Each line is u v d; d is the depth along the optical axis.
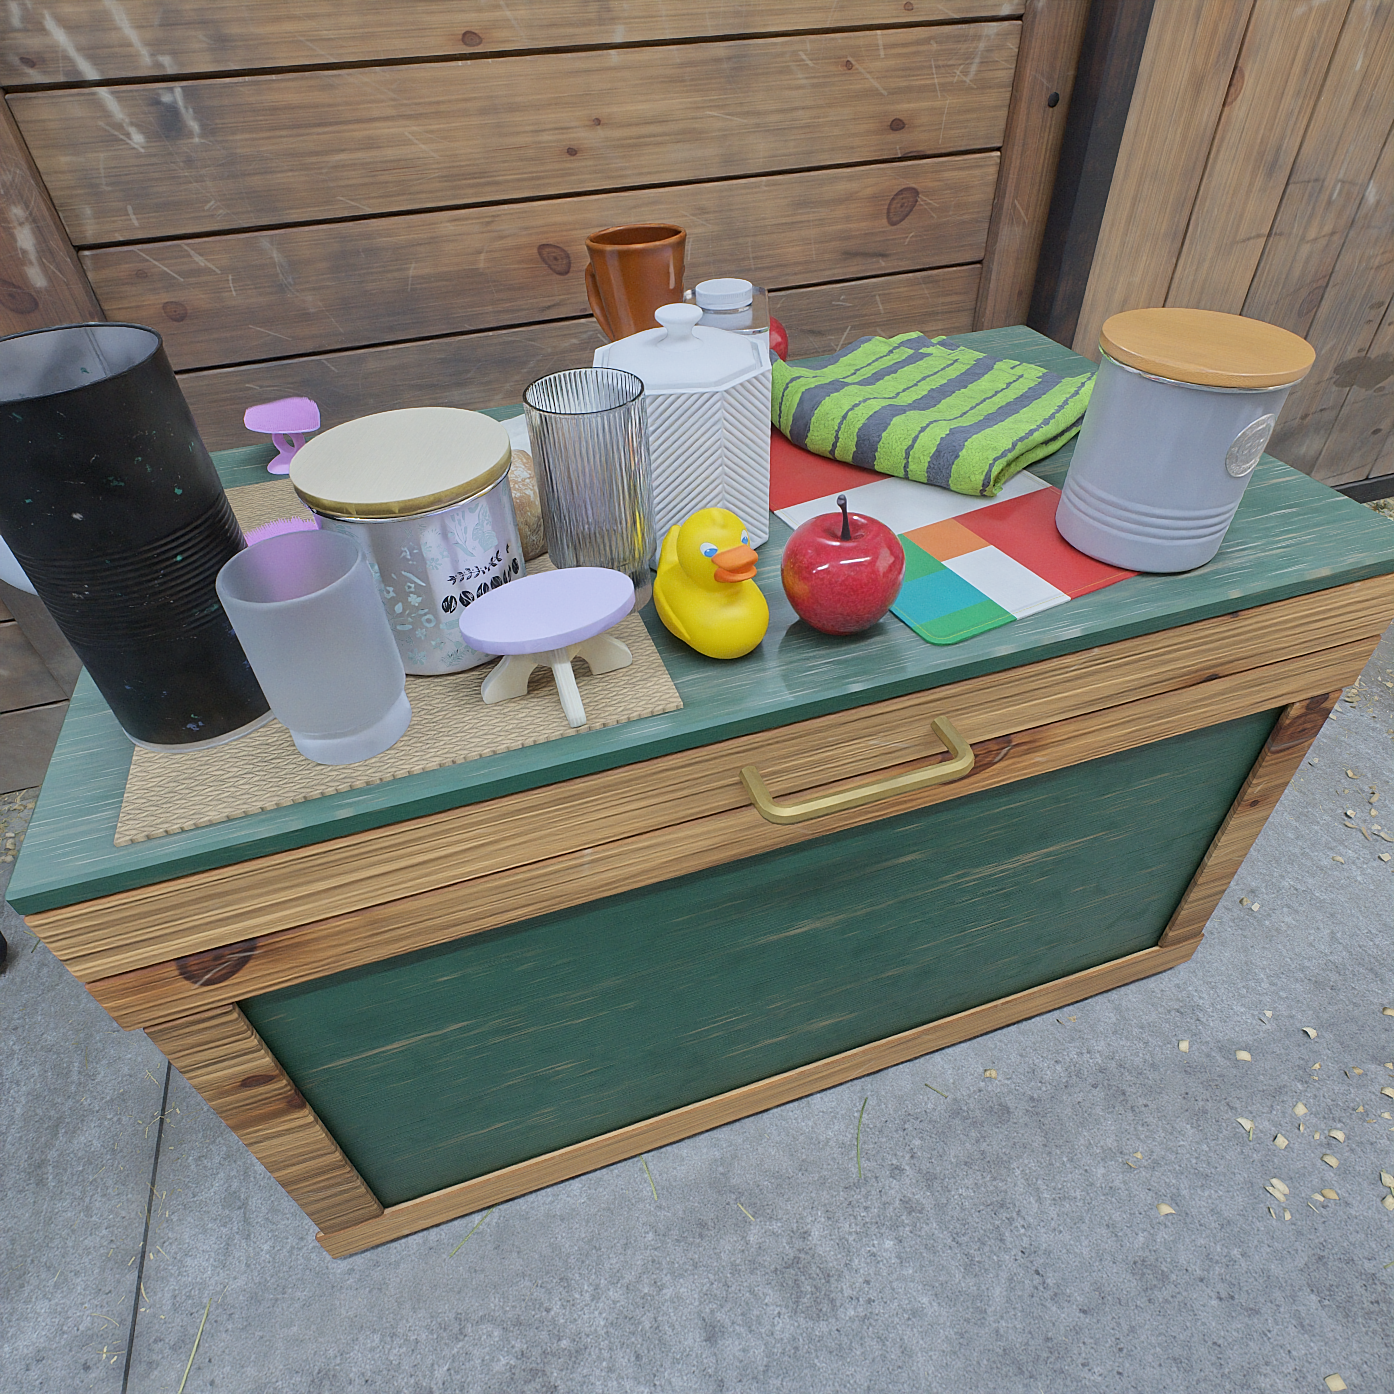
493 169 0.961
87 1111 0.899
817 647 0.546
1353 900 1.037
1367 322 1.378
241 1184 0.840
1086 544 0.601
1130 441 0.547
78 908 0.440
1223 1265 0.762
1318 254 1.269
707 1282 0.766
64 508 0.391
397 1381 0.720
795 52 0.981
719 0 0.930
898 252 1.160
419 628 0.503
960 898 0.726
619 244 0.764
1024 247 1.189
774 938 0.675
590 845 0.530
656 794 0.520
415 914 0.519
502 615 0.481
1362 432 1.532
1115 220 1.137
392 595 0.488
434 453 0.486
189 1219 0.819
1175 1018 0.934
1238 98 1.087
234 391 1.018
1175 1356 0.715
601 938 0.605
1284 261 1.258
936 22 1.017
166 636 0.443
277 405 0.760
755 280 1.124
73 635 0.442
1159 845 0.778
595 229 1.029
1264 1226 0.783
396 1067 0.625
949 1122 0.861
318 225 0.946
